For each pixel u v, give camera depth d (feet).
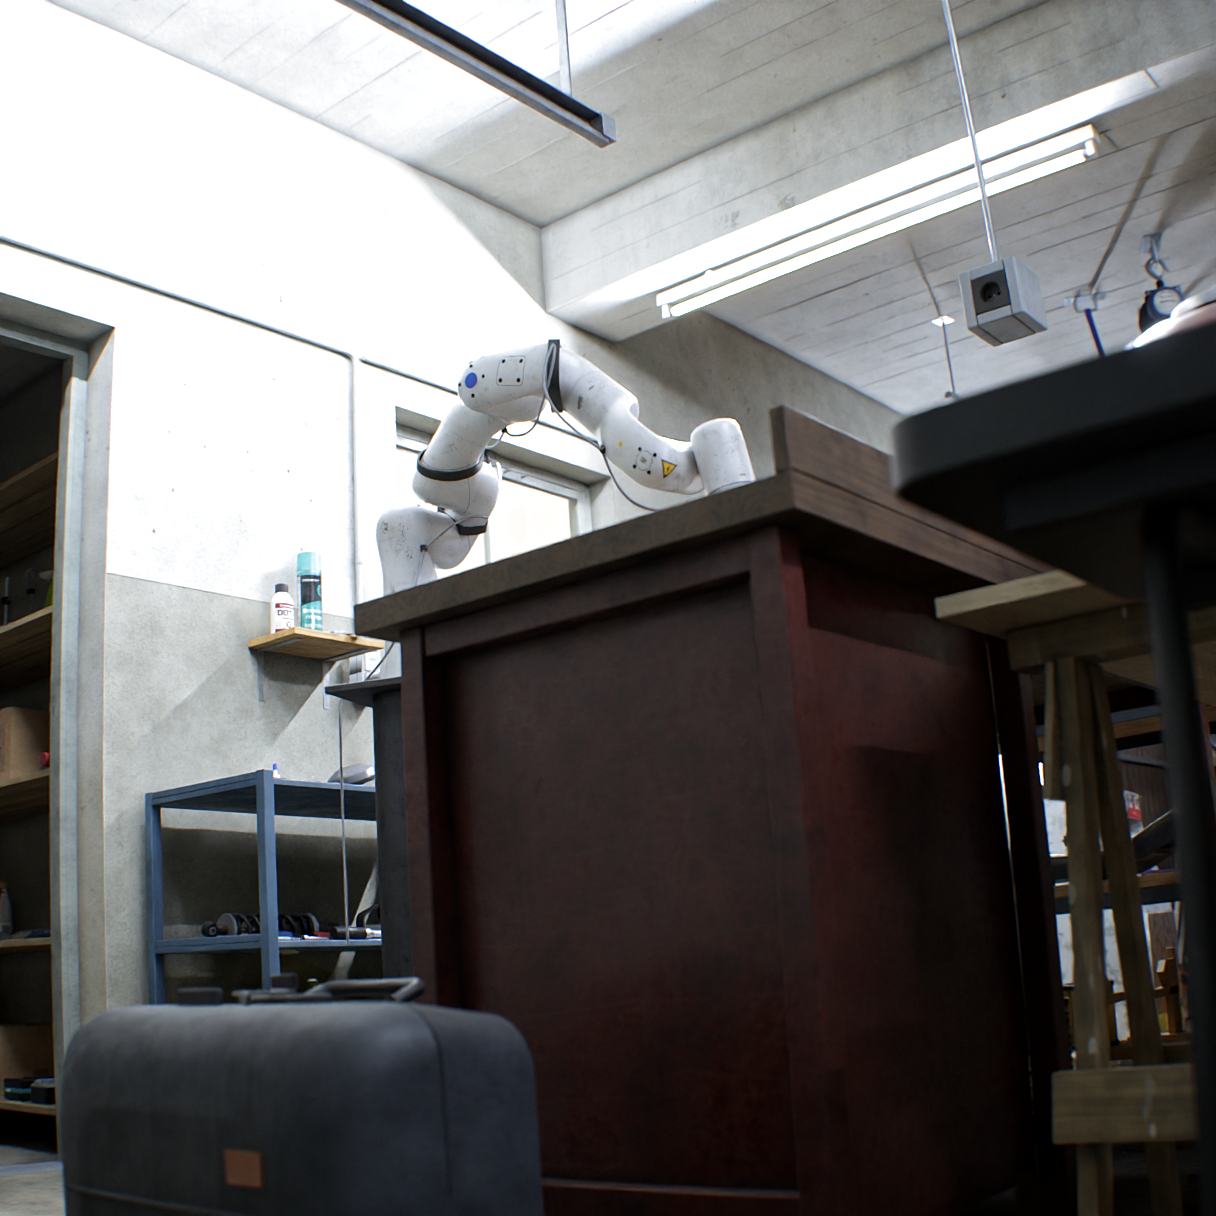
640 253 15.121
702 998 4.838
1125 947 5.005
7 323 11.077
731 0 12.222
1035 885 5.880
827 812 4.888
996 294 8.003
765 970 4.693
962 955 5.468
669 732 5.091
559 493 16.002
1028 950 5.855
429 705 5.756
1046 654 5.099
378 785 7.539
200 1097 3.941
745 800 4.843
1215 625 4.700
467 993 5.546
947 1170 5.080
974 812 5.778
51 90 11.282
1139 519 3.246
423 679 5.760
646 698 5.179
